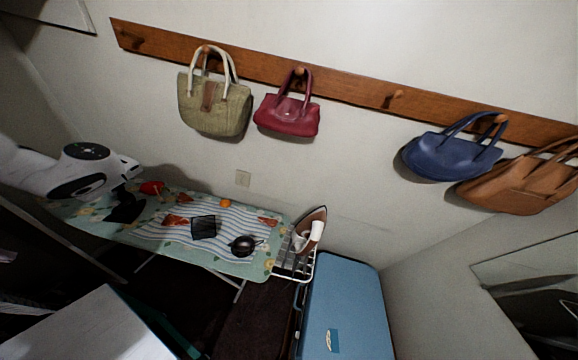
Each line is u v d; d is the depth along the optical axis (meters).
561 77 0.364
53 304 0.819
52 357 0.360
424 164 0.465
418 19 0.352
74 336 0.391
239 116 0.490
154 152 0.792
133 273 1.116
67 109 0.725
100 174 0.412
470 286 0.608
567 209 0.474
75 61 0.572
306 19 0.386
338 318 0.695
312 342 0.613
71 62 0.577
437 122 0.455
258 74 0.467
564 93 0.379
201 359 0.638
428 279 0.765
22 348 0.362
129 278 1.092
